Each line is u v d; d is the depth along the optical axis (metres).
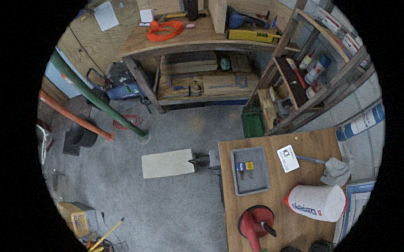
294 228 0.283
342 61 0.228
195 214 1.012
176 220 0.981
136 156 1.187
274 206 0.318
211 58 1.140
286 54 0.694
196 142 1.262
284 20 0.603
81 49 0.762
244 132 1.286
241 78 1.174
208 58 1.139
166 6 0.683
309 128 0.685
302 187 0.287
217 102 1.357
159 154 0.891
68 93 1.303
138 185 1.082
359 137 0.311
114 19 0.661
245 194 0.320
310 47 0.533
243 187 0.339
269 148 0.385
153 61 1.276
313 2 0.331
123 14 0.656
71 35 0.522
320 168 0.357
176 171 0.853
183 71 1.223
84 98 1.431
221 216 1.010
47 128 1.079
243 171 0.356
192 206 1.040
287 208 0.313
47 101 0.367
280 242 0.267
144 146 1.229
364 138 0.279
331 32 0.268
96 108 1.275
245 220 0.251
